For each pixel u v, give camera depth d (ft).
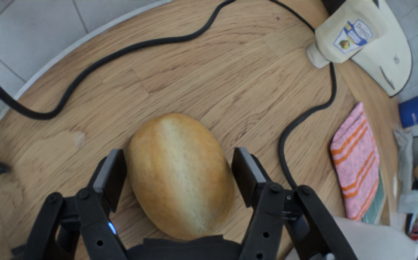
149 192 0.292
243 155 0.336
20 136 0.333
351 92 0.799
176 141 0.338
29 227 0.263
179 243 0.164
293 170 0.547
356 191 0.523
